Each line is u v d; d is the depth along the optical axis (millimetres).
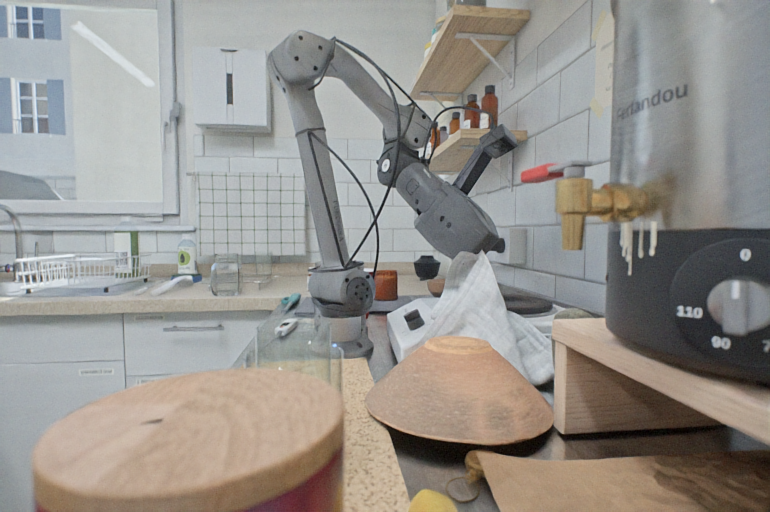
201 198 1739
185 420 163
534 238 958
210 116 1683
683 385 257
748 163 218
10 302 1181
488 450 362
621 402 406
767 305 204
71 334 1233
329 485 154
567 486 323
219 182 1743
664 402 412
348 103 1869
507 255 1000
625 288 286
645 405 410
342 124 1871
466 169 672
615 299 300
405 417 394
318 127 633
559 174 286
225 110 1689
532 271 972
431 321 605
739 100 220
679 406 414
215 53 1672
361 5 1851
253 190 1762
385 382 454
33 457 137
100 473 127
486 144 646
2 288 1622
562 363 402
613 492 316
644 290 268
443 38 1065
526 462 349
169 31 1778
